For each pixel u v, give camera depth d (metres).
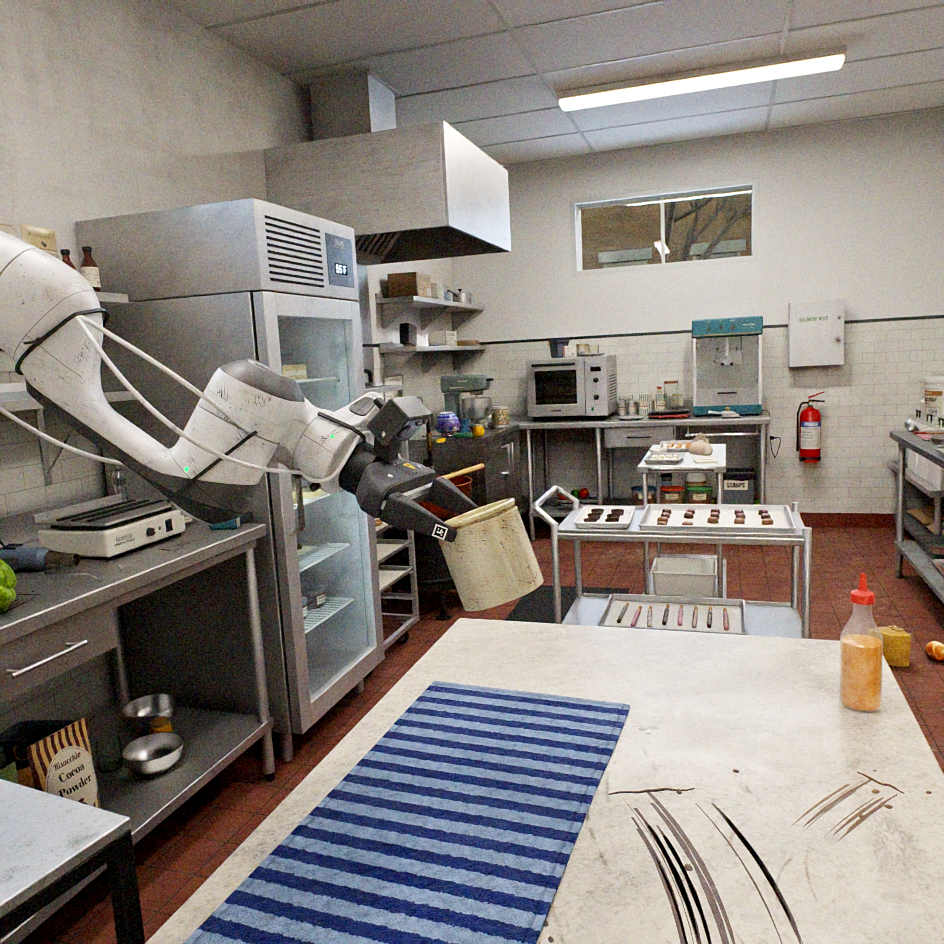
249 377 0.809
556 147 5.631
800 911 0.697
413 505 0.819
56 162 2.610
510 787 0.913
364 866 0.784
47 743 1.982
